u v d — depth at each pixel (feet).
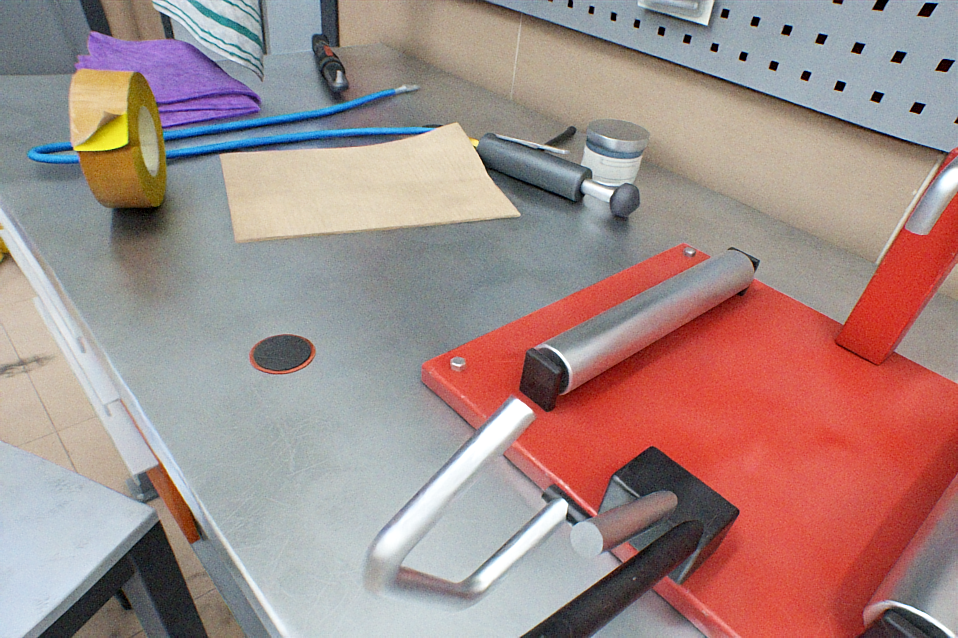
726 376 1.587
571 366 1.364
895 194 2.161
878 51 2.004
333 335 1.659
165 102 2.660
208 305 1.706
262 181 2.270
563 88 3.057
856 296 2.092
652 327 1.530
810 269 2.206
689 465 1.338
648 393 1.506
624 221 2.357
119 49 2.990
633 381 1.535
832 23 2.067
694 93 2.569
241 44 2.803
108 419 2.639
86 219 1.990
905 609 0.975
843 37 2.059
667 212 2.454
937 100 1.944
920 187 2.099
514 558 0.893
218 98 2.778
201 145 2.511
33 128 2.478
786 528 1.232
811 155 2.320
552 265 2.055
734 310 1.832
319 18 7.332
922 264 1.507
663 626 1.115
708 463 1.348
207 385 1.470
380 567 0.624
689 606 1.103
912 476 1.377
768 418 1.479
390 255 2.002
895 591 1.007
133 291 1.722
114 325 1.603
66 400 5.151
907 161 2.098
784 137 2.369
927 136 1.992
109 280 1.750
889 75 2.006
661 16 2.496
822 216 2.375
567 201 2.445
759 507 1.267
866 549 1.211
